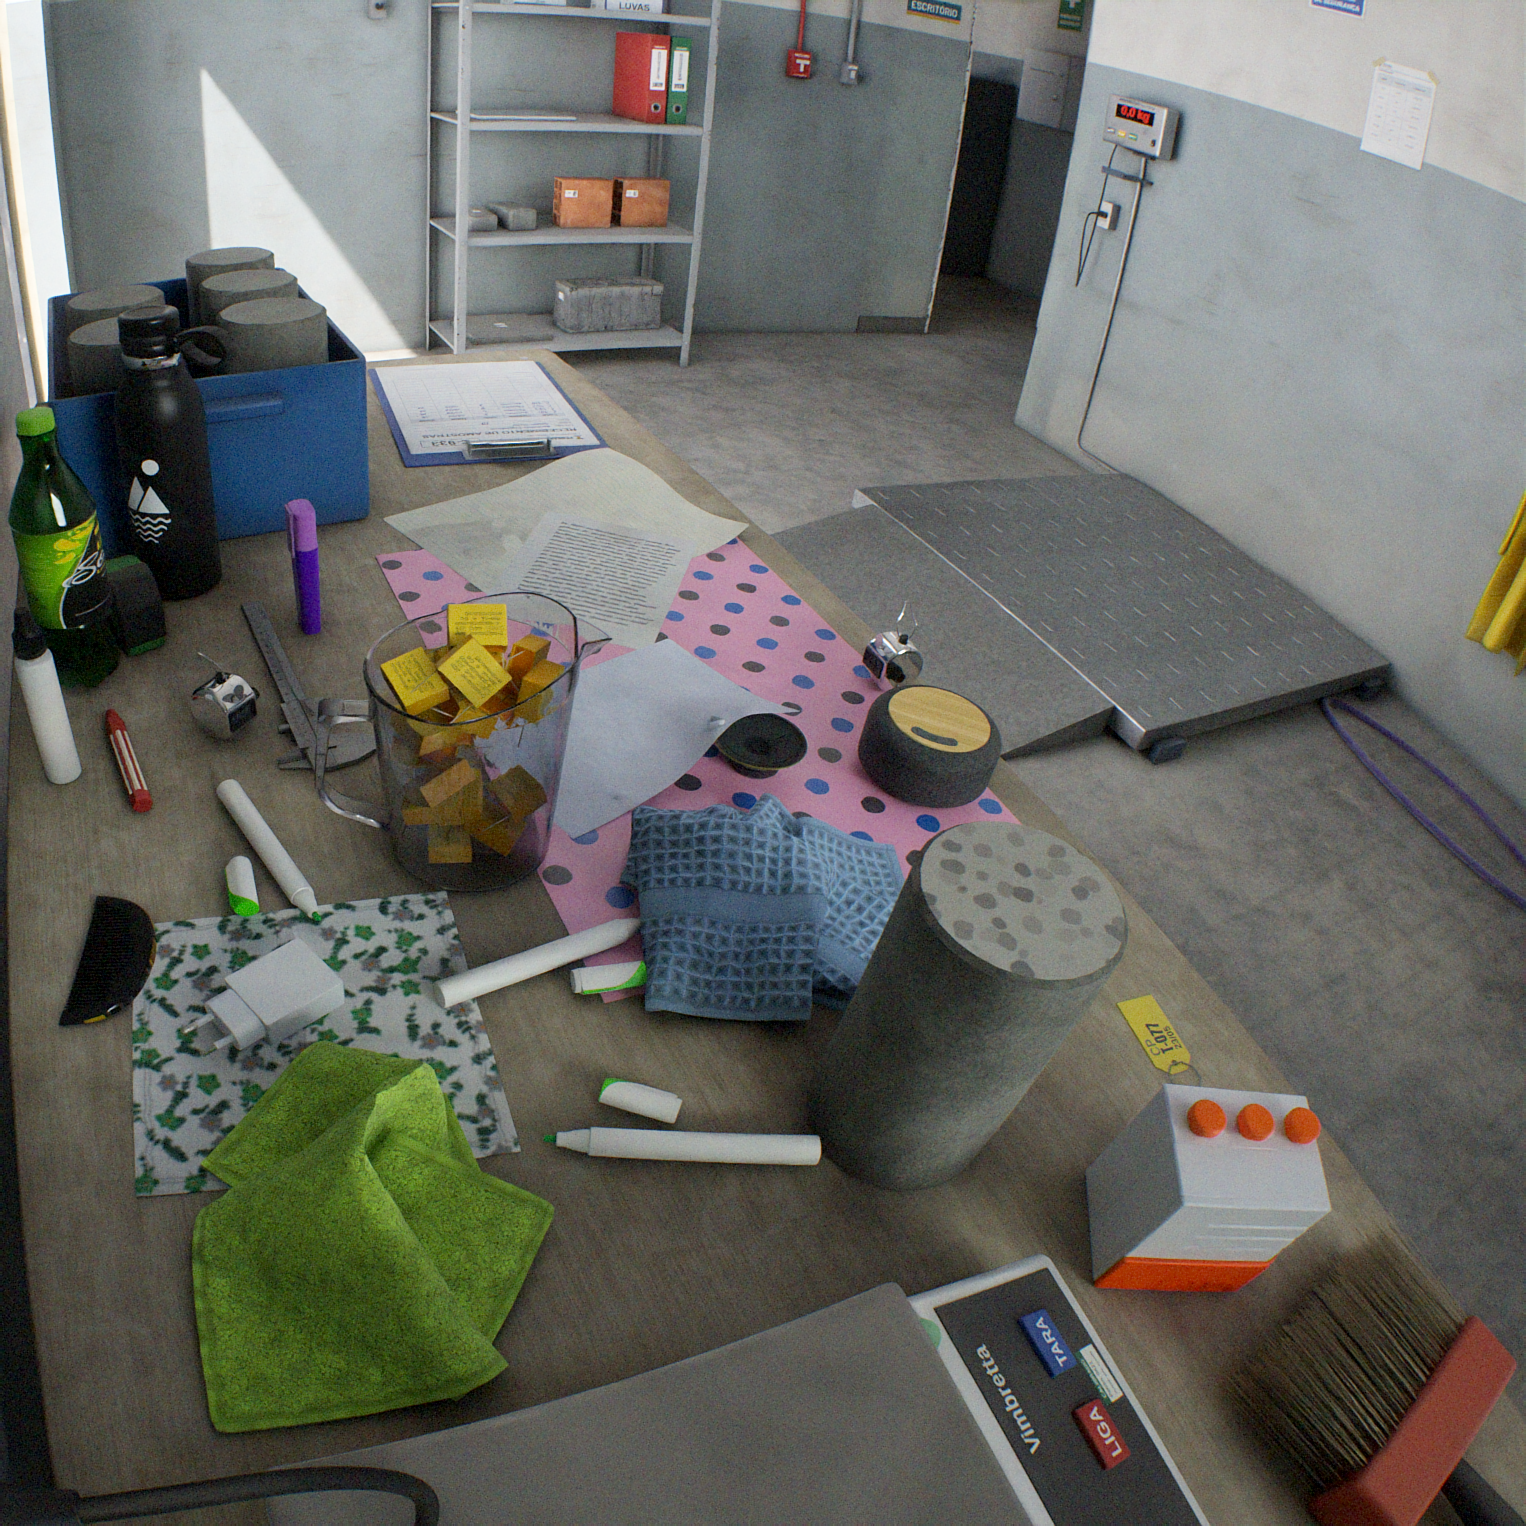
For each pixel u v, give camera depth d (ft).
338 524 3.385
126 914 2.056
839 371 13.363
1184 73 8.032
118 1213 1.570
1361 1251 1.241
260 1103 1.733
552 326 13.090
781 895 1.962
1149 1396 1.239
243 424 3.065
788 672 2.759
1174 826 6.399
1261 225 7.895
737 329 14.469
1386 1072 4.643
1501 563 6.107
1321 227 7.226
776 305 14.361
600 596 3.036
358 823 2.306
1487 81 4.884
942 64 12.333
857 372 13.387
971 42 12.145
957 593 8.264
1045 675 7.376
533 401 4.225
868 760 2.393
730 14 11.377
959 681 7.518
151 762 2.457
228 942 2.033
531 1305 1.467
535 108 11.736
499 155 12.040
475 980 1.909
